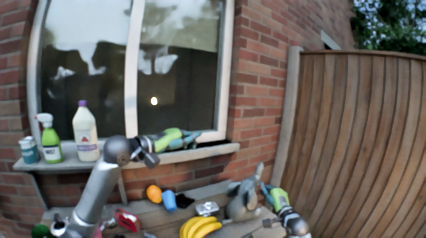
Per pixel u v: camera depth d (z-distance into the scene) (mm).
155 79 2090
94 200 276
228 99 1049
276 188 534
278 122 1256
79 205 270
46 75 943
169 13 829
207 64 1889
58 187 518
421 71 353
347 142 827
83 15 572
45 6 364
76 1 519
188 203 766
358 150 756
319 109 1009
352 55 745
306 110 1101
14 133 354
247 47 945
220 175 1046
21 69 352
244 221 683
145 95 2064
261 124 1148
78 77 1531
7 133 324
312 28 1325
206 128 1984
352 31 2240
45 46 827
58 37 526
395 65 505
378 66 605
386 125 592
